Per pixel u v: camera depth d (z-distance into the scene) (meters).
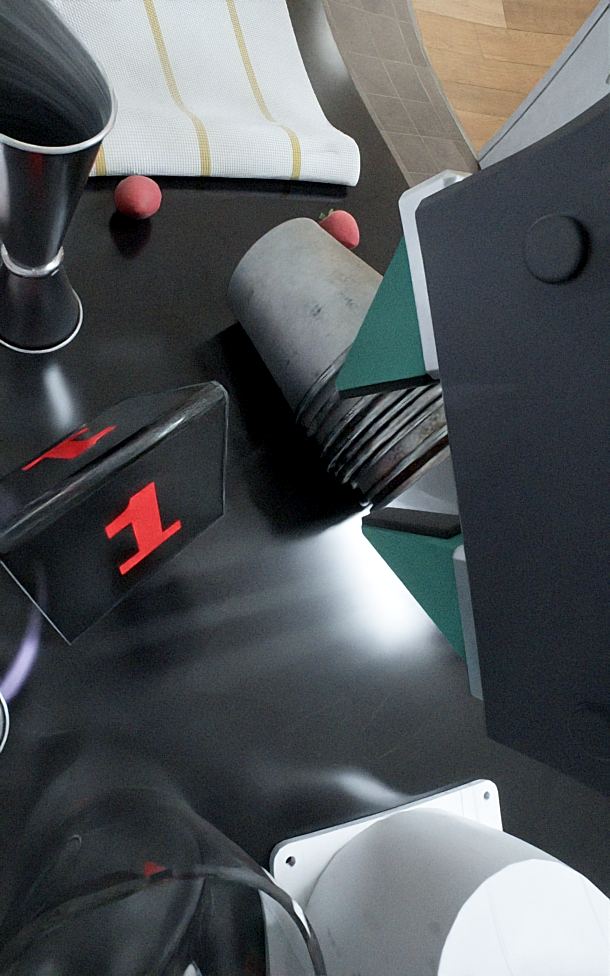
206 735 0.215
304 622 0.247
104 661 0.206
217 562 0.237
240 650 0.231
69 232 0.248
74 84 0.147
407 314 0.085
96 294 0.246
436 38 2.204
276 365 0.236
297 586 0.250
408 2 2.155
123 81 0.279
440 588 0.096
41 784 0.184
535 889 0.176
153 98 0.282
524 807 0.272
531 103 1.809
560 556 0.052
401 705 0.257
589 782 0.055
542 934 0.171
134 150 0.260
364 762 0.241
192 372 0.257
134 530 0.181
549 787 0.283
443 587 0.095
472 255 0.052
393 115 1.913
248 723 0.224
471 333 0.054
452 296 0.055
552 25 2.660
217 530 0.241
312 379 0.219
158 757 0.205
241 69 0.324
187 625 0.224
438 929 0.161
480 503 0.059
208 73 0.311
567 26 2.719
